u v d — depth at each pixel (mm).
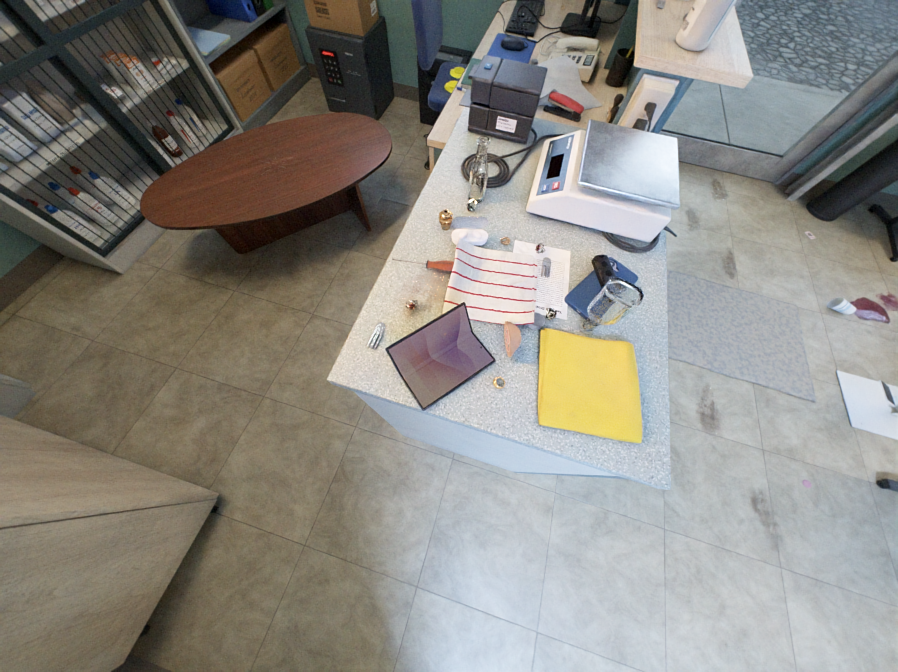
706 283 1760
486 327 564
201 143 1900
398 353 482
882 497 1311
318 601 1066
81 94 1289
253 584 1078
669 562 1169
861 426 1434
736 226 1990
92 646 816
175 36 1557
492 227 674
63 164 1514
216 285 1601
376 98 2178
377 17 1963
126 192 1612
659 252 667
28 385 1290
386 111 2349
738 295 1734
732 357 1561
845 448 1394
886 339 1665
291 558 1115
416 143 2198
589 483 1275
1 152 1235
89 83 1297
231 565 1098
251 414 1327
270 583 1081
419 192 1980
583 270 634
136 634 945
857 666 1066
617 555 1170
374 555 1131
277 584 1081
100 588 791
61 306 1504
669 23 775
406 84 2339
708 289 1743
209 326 1497
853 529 1251
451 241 651
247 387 1377
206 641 1009
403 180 2022
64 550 685
